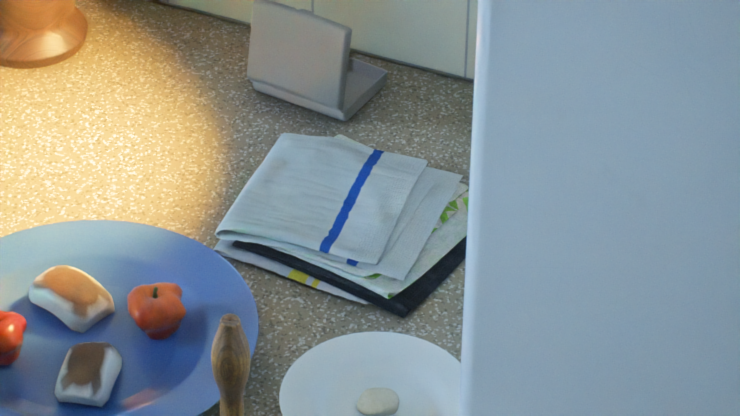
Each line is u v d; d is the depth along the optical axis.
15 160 1.772
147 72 1.880
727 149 1.067
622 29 1.053
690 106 1.062
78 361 1.526
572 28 1.065
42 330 1.587
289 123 1.820
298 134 1.792
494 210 1.151
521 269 1.166
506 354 1.205
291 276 1.647
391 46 1.894
